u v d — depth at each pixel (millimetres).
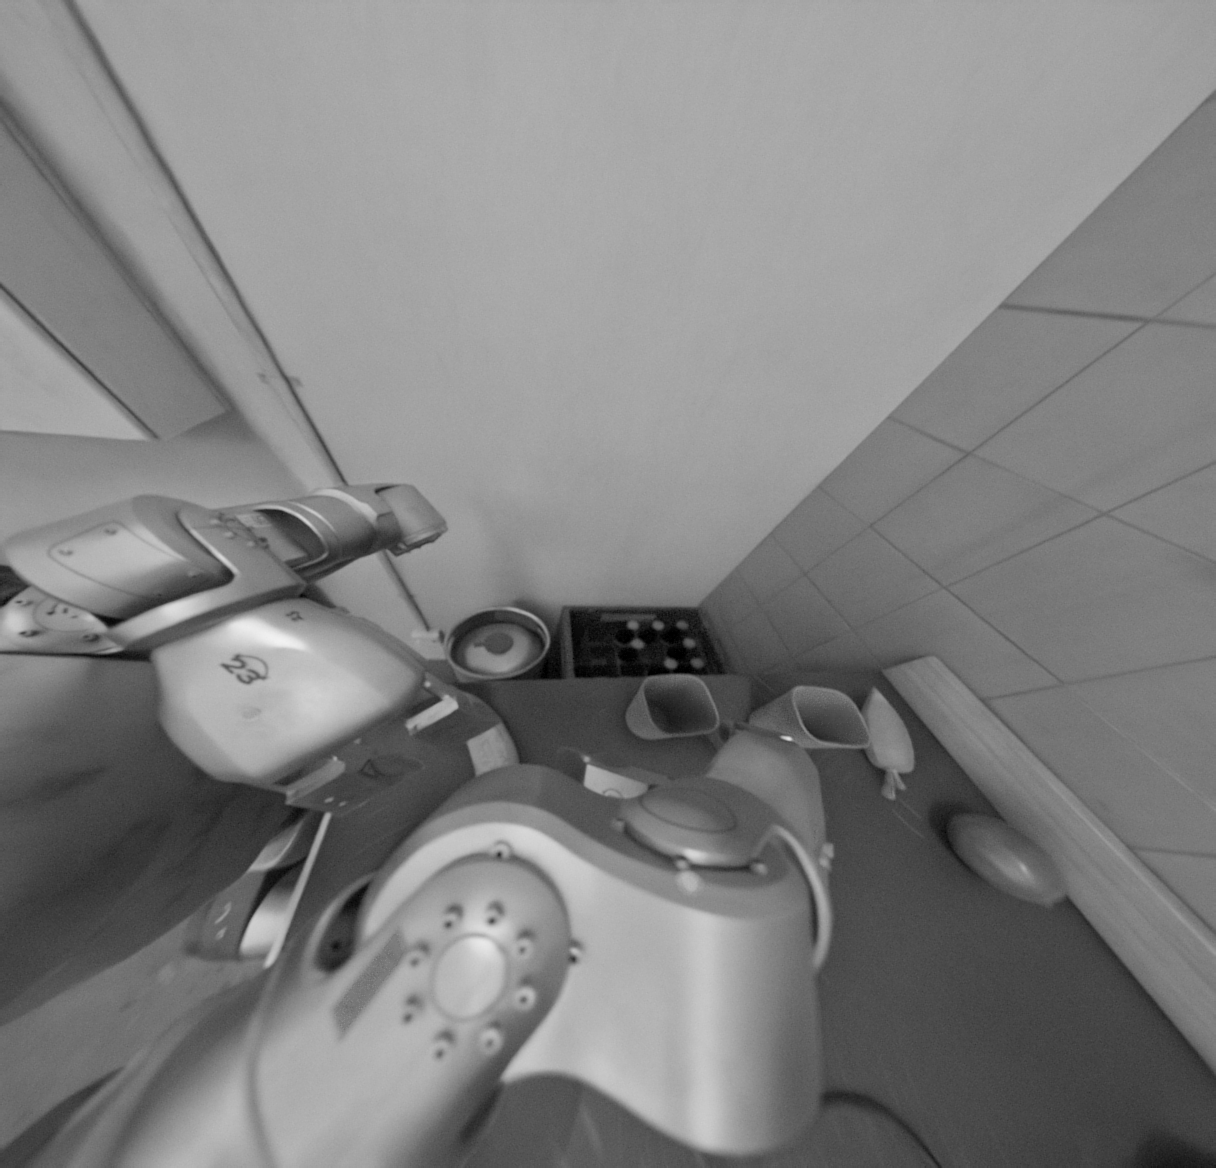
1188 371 269
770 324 383
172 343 350
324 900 243
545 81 241
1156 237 285
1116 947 277
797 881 80
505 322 365
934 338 408
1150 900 263
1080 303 324
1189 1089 230
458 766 317
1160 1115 221
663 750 352
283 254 308
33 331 255
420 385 415
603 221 303
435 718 167
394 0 213
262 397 415
